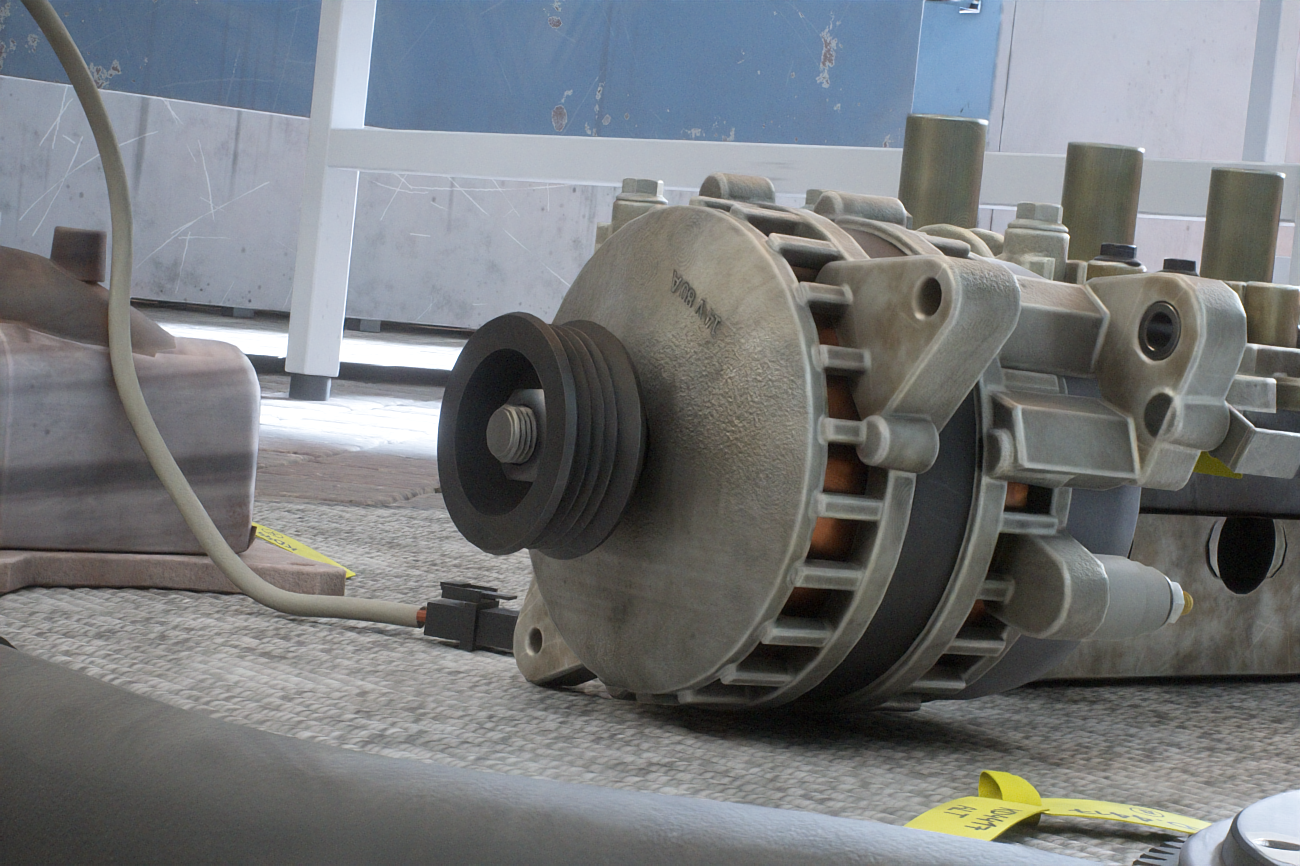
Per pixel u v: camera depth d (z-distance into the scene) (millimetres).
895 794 652
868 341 668
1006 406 679
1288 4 2939
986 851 371
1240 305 692
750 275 674
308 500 1353
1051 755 737
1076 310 703
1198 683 930
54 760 407
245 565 858
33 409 862
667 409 683
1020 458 674
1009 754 730
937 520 679
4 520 859
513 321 678
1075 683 895
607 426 666
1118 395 702
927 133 912
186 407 894
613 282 715
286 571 897
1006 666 725
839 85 3055
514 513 671
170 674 716
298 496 1379
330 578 903
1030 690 866
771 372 662
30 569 860
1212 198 1028
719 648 674
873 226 722
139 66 2551
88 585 875
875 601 674
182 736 401
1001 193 1687
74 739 409
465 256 2782
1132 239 973
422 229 2749
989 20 3364
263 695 698
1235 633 929
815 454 657
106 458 878
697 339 682
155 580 890
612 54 2868
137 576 886
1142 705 862
